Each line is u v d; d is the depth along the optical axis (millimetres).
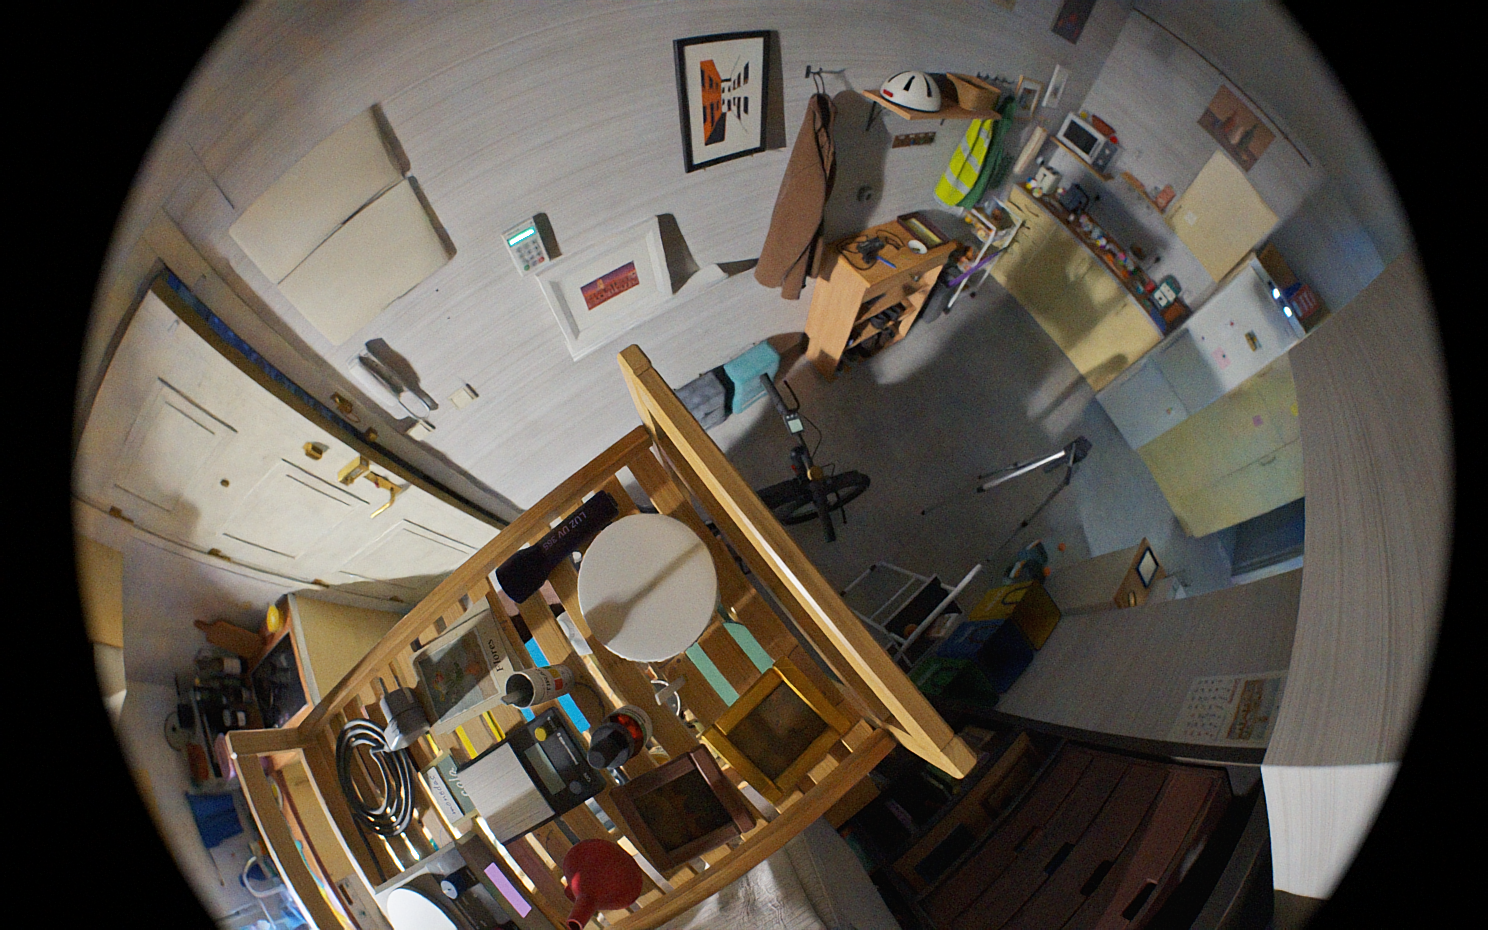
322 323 566
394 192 514
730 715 269
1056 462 1449
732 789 251
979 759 884
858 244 1732
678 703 549
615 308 1261
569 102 641
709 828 240
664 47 640
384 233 559
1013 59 1121
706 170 1063
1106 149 1617
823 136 1041
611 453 319
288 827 528
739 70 785
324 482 798
